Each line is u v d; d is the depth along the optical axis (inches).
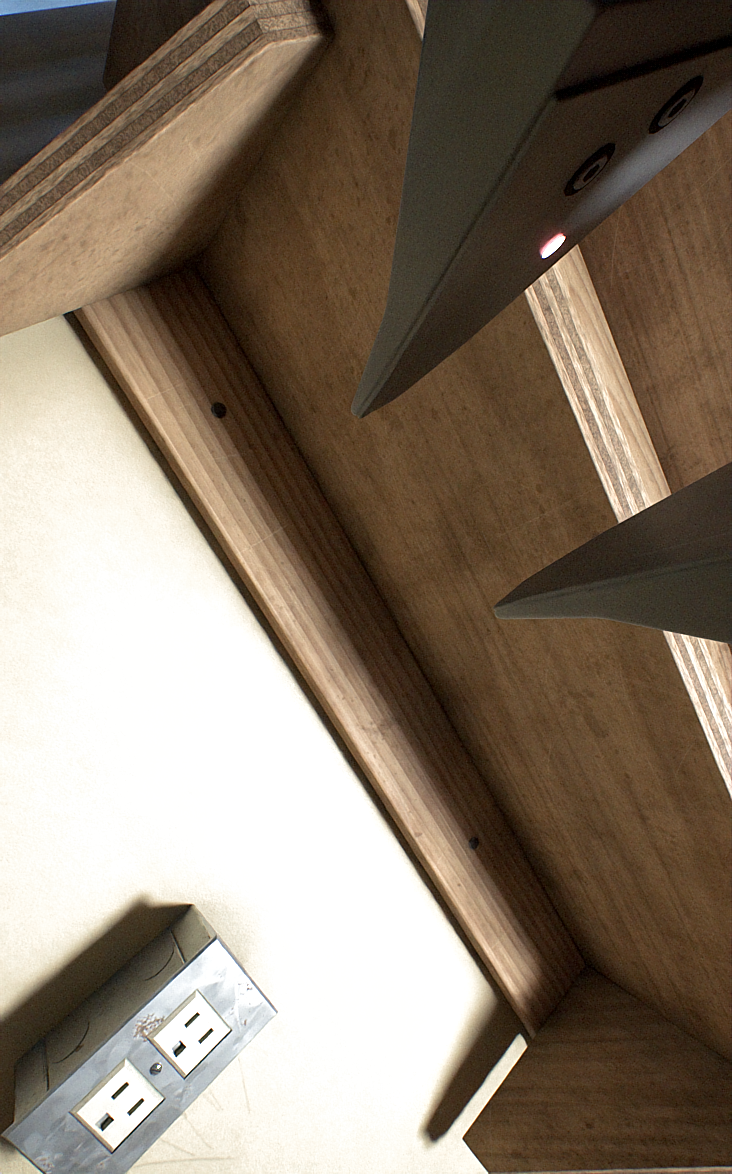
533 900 18.32
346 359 10.98
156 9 9.56
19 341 12.11
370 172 8.22
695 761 10.04
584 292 19.34
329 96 8.03
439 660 15.10
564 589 4.25
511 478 9.52
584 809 13.83
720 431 19.19
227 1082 14.35
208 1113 14.12
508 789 16.39
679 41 2.86
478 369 8.76
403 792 15.89
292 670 15.15
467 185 3.04
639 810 12.15
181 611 13.76
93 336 12.38
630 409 20.53
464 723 16.11
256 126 8.61
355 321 10.20
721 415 18.88
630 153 3.61
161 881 13.56
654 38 2.68
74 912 12.66
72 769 12.63
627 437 20.46
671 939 14.24
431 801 16.36
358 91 7.65
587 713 11.59
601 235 18.53
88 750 12.78
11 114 11.51
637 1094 15.93
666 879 12.87
